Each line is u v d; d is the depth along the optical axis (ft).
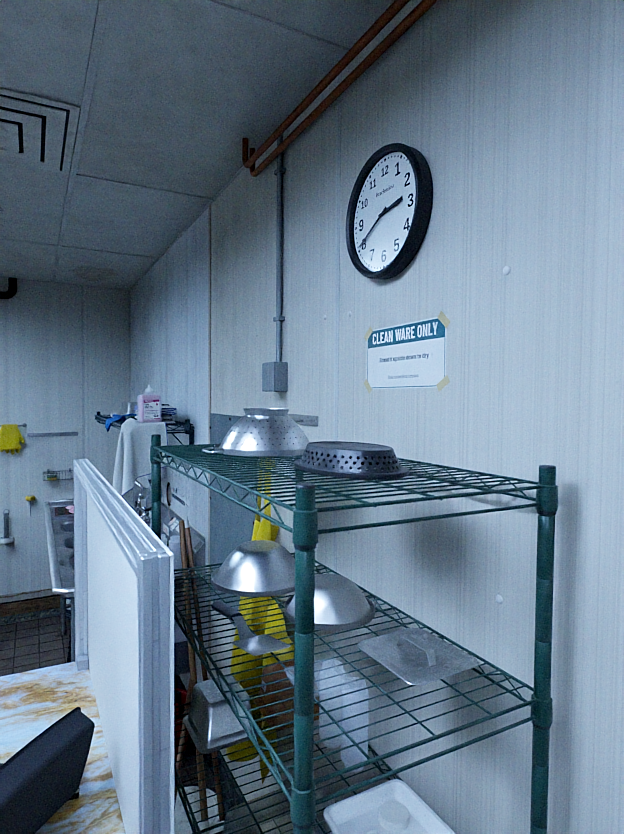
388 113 4.219
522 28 3.066
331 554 5.101
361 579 4.637
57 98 5.444
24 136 6.097
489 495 3.324
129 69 4.949
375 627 4.453
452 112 3.580
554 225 2.892
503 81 3.192
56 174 7.330
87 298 14.826
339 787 5.011
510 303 3.163
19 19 4.299
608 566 2.639
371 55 4.162
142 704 2.552
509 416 3.178
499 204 3.229
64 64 4.881
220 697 4.381
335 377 4.985
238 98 5.418
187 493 9.846
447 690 3.681
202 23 4.329
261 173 6.549
